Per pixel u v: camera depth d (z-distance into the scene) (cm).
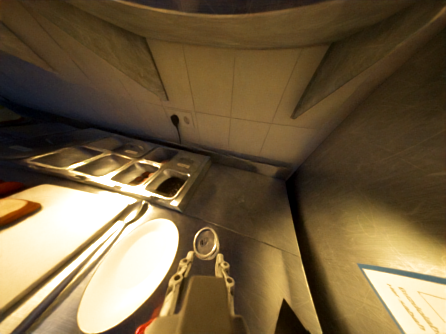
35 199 45.1
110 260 32.3
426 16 14.5
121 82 52.7
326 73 27.7
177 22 18.3
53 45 52.3
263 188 54.9
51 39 50.9
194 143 66.4
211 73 38.8
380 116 28.1
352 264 25.8
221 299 7.1
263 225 41.6
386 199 23.0
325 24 17.1
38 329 27.8
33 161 51.6
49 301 28.9
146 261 32.5
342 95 34.1
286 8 13.1
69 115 85.0
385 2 14.3
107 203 43.9
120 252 33.6
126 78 50.5
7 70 71.3
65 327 27.5
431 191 19.7
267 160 59.0
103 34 31.3
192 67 39.4
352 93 33.5
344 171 31.4
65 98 73.1
